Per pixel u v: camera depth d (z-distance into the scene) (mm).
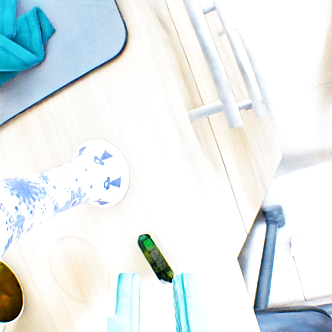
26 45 212
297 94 839
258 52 853
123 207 219
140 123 204
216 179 322
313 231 887
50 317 266
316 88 819
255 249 955
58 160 231
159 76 195
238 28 537
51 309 263
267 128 744
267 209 886
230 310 206
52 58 213
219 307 208
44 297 263
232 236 317
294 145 865
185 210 204
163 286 220
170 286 218
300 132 854
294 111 849
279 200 906
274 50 838
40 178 162
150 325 230
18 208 137
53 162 233
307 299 925
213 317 211
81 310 251
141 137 205
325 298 905
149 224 215
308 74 819
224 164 363
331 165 840
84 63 205
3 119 238
